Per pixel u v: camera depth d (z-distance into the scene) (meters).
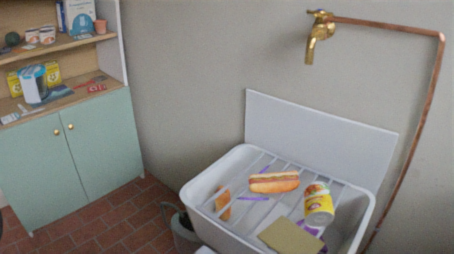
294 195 0.806
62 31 1.276
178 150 1.279
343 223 0.688
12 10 1.108
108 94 1.259
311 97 0.751
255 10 0.824
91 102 1.188
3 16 1.075
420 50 0.533
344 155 0.691
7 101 1.073
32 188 0.954
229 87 0.959
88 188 1.198
